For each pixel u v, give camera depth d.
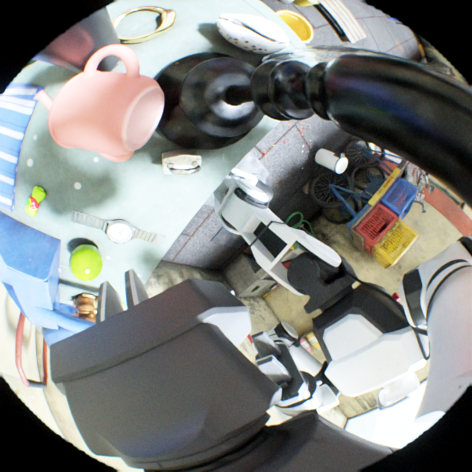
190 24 0.054
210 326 0.055
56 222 0.144
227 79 0.085
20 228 0.097
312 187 1.571
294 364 0.174
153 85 0.070
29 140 0.058
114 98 0.055
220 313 0.059
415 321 0.104
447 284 0.058
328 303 0.372
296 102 0.052
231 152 0.206
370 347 0.223
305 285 0.421
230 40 0.077
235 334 0.074
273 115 0.066
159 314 0.055
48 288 0.114
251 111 0.113
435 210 1.021
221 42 0.087
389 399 0.135
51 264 0.127
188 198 0.229
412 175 0.912
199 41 0.079
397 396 0.124
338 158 1.184
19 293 0.082
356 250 1.618
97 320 0.062
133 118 0.076
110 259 0.233
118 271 0.258
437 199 1.006
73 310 0.300
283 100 0.052
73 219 0.158
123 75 0.052
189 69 0.092
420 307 0.101
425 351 0.131
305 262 0.432
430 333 0.054
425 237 1.082
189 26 0.057
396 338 0.187
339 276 0.495
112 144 0.079
